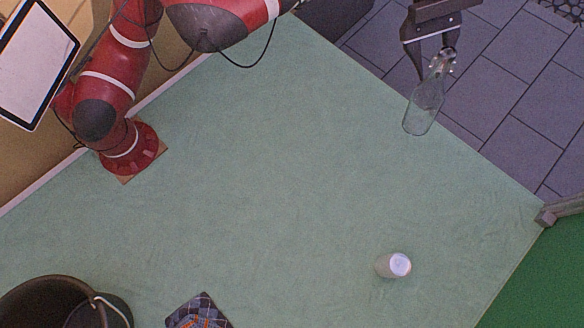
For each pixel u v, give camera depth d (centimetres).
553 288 76.2
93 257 99.7
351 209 103.6
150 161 109.0
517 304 82.7
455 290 94.3
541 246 93.8
